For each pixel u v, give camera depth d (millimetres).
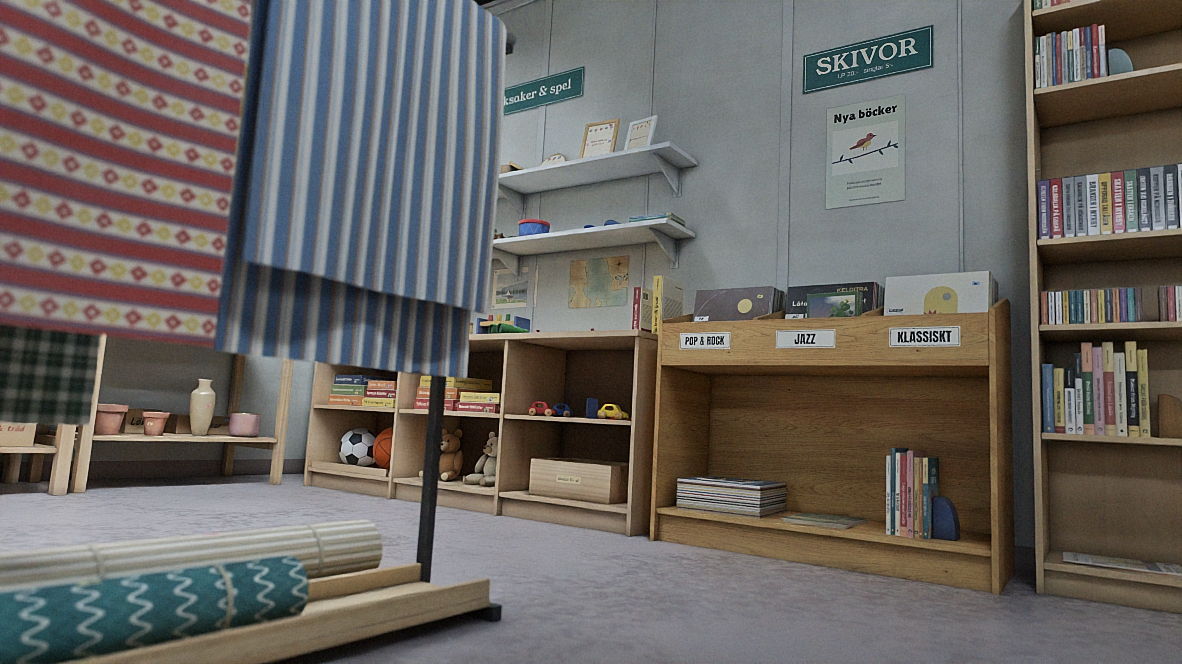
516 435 3268
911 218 2777
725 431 3060
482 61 1616
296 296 1300
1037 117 2455
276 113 1207
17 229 907
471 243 1553
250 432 3873
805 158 3045
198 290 1080
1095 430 2139
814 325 2465
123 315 1010
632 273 3450
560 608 1658
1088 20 2347
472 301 1558
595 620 1574
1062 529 2369
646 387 2899
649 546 2574
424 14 1488
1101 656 1511
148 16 1051
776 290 2854
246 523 2592
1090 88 2249
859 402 2773
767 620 1653
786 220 3051
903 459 2330
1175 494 2223
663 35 3531
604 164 3374
